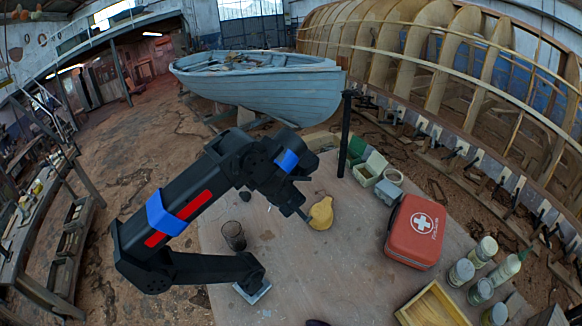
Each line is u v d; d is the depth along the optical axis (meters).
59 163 1.099
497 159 0.925
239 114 2.367
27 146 2.022
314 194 0.818
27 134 3.265
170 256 0.295
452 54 1.340
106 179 2.243
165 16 4.040
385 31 1.890
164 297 1.092
